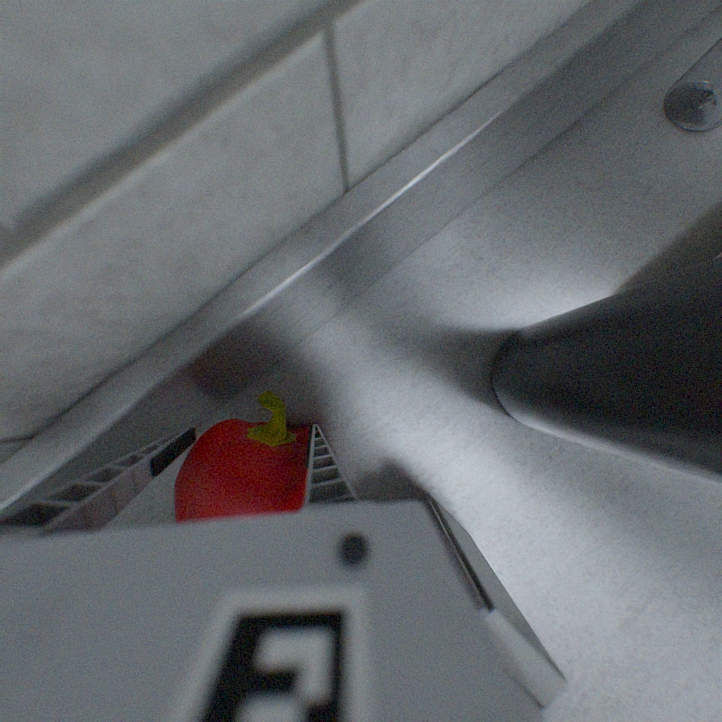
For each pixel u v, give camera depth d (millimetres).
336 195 108
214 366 120
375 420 177
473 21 84
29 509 68
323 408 178
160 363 102
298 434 149
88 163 51
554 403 120
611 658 161
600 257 184
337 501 77
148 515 174
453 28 81
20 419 92
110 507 79
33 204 51
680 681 159
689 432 71
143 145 54
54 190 51
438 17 75
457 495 171
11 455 104
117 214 61
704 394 65
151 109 51
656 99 195
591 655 161
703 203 186
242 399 180
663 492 169
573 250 185
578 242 186
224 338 105
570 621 163
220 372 130
